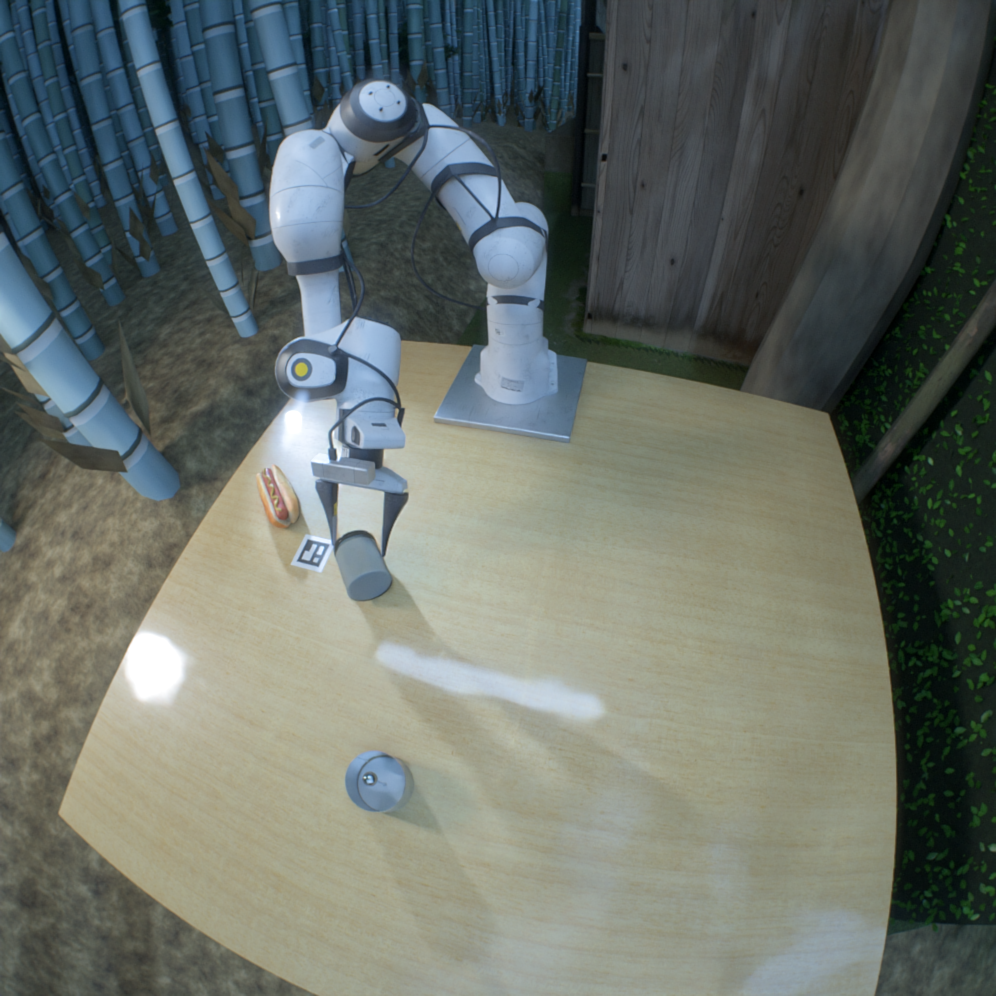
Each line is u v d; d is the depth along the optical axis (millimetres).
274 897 420
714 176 1599
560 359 1056
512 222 636
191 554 751
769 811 485
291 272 581
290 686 610
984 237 647
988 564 683
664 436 919
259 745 551
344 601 700
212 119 2094
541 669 634
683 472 858
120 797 468
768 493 825
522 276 670
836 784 493
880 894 374
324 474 598
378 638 662
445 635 667
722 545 755
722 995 332
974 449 771
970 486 778
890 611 1034
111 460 1005
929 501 937
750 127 1367
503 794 526
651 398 994
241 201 1801
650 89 1365
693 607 686
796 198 1543
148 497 1240
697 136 1477
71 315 1417
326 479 662
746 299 2030
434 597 705
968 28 323
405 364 1083
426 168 593
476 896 442
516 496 826
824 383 1352
